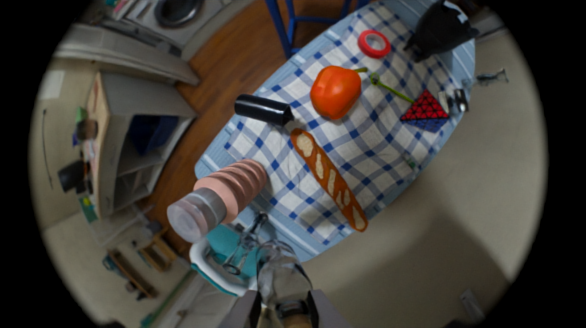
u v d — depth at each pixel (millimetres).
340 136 269
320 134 274
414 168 248
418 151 252
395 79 232
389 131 255
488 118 178
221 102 1174
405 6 176
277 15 507
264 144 289
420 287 128
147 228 1355
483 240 83
